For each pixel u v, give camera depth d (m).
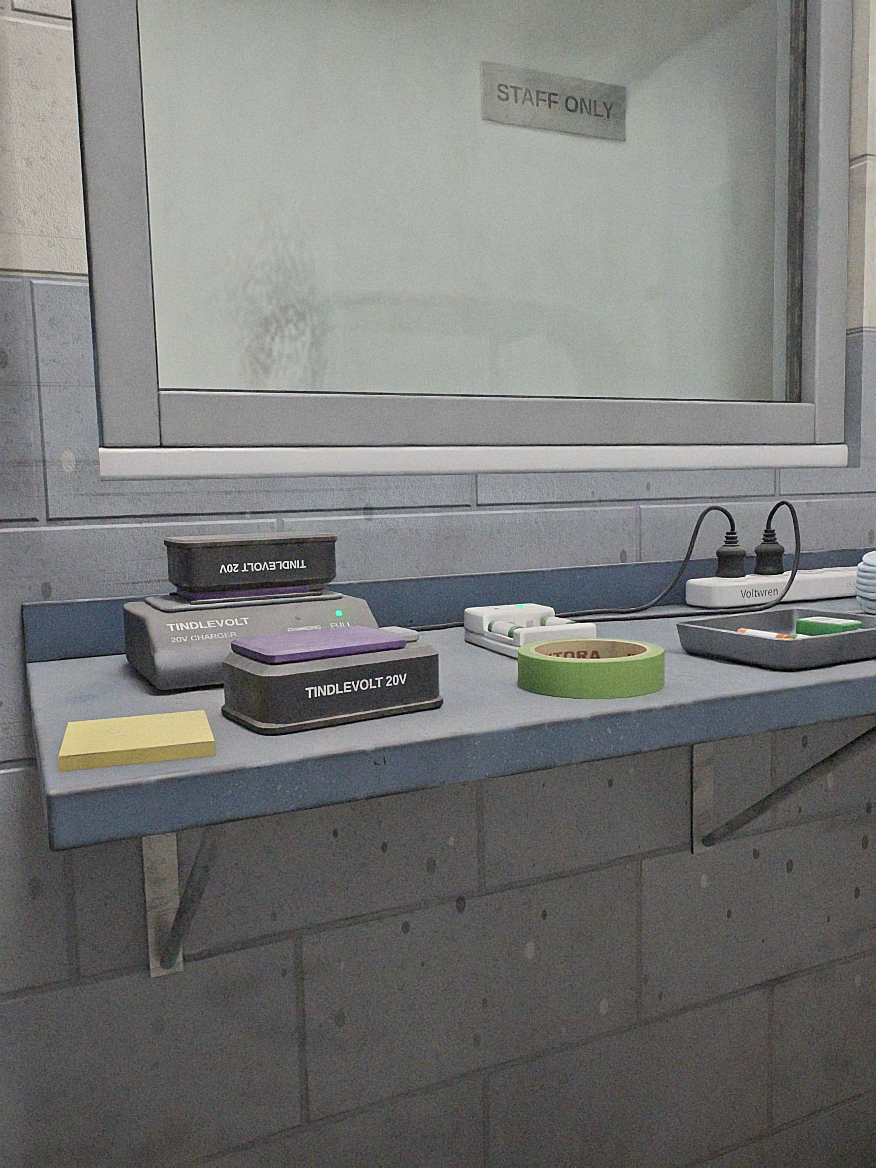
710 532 1.094
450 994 1.002
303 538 0.724
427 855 0.976
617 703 0.588
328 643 0.555
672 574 1.061
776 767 1.168
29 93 0.765
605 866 1.072
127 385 0.835
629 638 0.838
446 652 0.790
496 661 0.743
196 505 0.849
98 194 0.812
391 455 0.943
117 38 0.807
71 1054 0.844
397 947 0.971
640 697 0.603
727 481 1.098
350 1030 0.957
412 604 0.932
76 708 0.614
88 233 0.817
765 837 1.171
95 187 0.810
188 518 0.847
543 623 0.816
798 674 0.662
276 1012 0.922
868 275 1.162
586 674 0.600
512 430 0.998
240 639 0.580
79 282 0.793
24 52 0.761
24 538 0.792
